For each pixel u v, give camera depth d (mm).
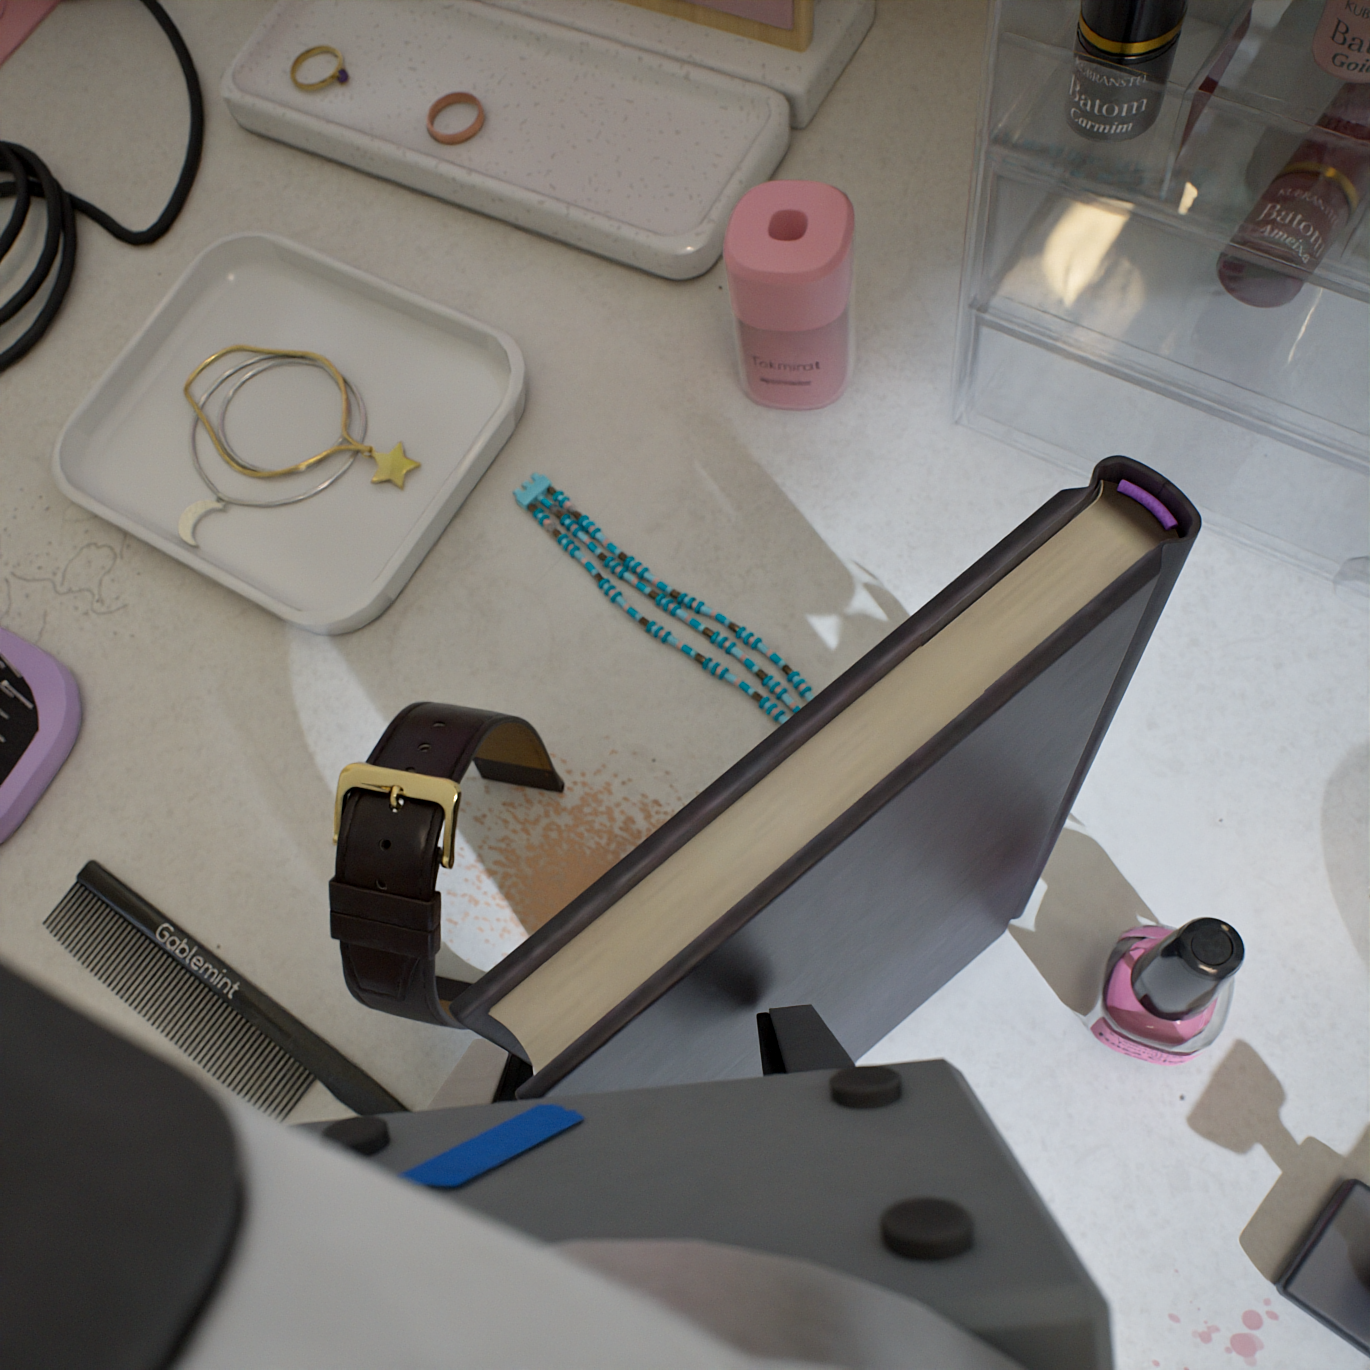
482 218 463
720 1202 101
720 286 435
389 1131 123
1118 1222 324
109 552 447
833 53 439
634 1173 107
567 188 447
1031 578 173
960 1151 104
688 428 420
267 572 428
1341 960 334
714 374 425
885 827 172
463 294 454
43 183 490
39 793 417
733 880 167
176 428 454
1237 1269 316
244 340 461
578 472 422
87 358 477
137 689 427
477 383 436
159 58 520
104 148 510
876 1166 103
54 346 482
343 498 431
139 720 423
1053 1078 338
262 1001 382
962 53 448
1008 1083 339
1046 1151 332
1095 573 171
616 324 438
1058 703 185
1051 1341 83
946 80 445
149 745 420
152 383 462
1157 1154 327
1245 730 357
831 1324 75
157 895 402
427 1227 51
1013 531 172
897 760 168
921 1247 88
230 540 434
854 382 414
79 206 496
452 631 412
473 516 425
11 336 487
